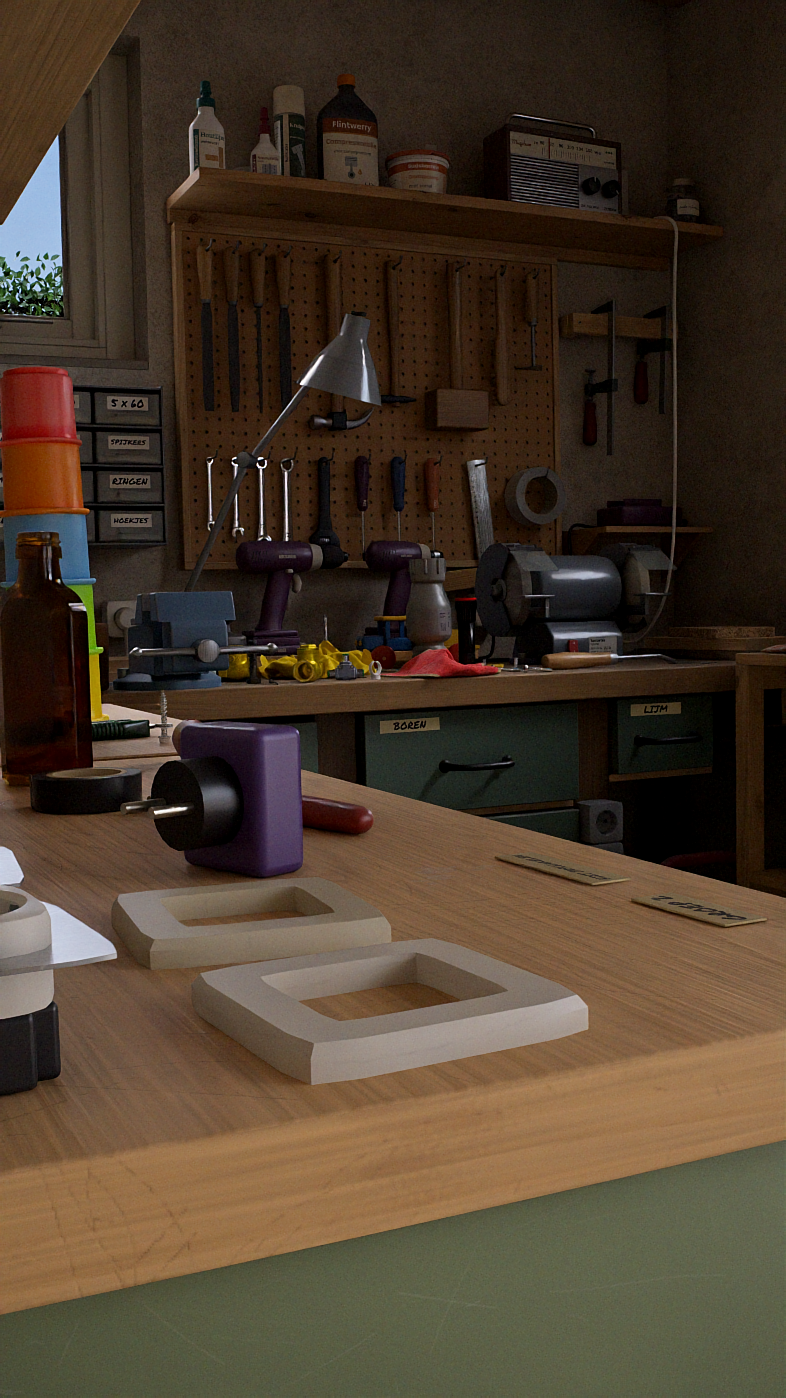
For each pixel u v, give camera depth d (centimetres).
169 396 255.1
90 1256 27.3
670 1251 34.0
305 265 262.1
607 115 290.7
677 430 299.7
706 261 287.6
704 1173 34.3
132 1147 27.8
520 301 281.5
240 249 256.6
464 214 259.8
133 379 252.2
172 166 253.0
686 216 281.6
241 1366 29.4
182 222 252.1
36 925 31.0
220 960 42.2
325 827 66.9
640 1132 32.7
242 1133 28.6
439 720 214.5
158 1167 27.8
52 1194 27.0
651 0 286.9
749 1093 34.0
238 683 209.6
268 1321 29.6
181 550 256.1
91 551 250.6
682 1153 33.2
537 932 45.4
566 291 288.7
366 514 269.8
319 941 43.2
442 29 274.0
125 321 260.5
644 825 299.2
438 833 65.8
